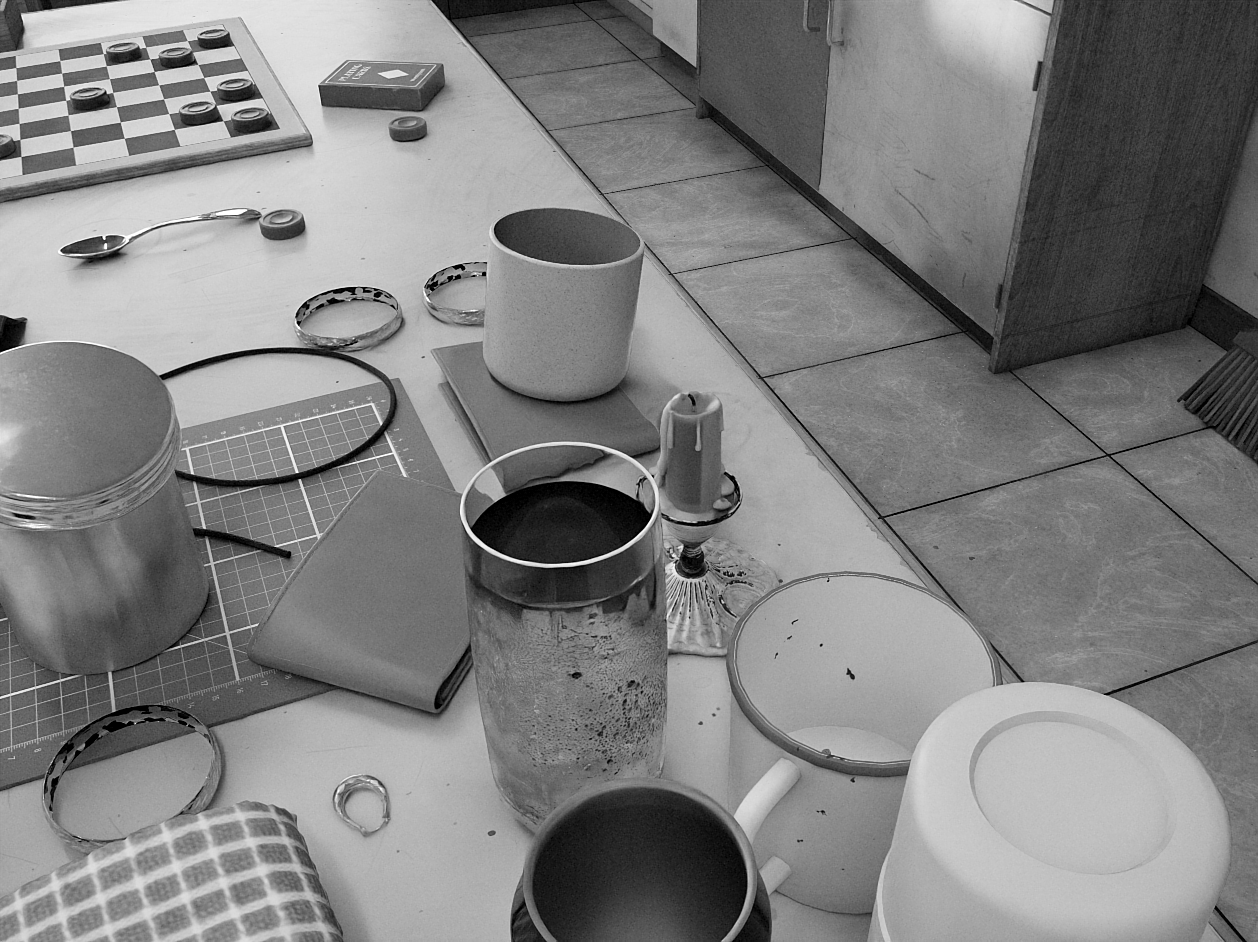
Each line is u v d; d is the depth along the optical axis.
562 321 0.598
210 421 0.657
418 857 0.433
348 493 0.600
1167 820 0.236
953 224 2.041
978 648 0.404
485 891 0.421
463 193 0.888
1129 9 1.706
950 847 0.232
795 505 0.590
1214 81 1.840
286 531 0.577
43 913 0.340
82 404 0.468
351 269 0.795
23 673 0.505
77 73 1.095
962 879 0.229
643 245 0.616
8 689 0.498
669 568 0.533
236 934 0.334
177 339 0.728
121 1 1.317
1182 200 1.960
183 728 0.480
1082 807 0.239
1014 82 1.800
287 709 0.490
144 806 0.452
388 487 0.567
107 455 0.454
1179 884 0.223
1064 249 1.926
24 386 0.467
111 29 1.235
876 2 2.102
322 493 0.600
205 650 0.515
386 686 0.479
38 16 1.281
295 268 0.798
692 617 0.519
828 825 0.382
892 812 0.375
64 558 0.464
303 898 0.350
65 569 0.467
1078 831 0.235
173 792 0.458
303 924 0.342
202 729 0.476
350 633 0.496
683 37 3.152
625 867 0.345
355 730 0.481
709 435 0.475
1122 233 1.953
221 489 0.605
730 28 2.683
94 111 1.015
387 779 0.461
